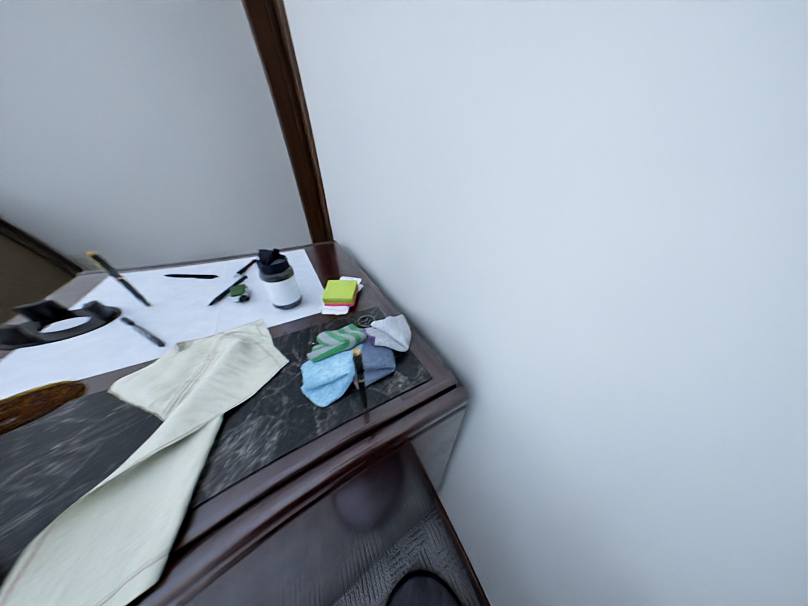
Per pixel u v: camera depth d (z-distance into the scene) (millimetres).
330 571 513
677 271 174
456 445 566
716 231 159
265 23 1343
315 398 365
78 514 279
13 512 297
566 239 220
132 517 273
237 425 341
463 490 610
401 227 495
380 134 468
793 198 143
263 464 301
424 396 375
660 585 263
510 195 255
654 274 182
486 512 531
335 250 895
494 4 235
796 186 142
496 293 309
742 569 210
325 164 908
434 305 463
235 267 771
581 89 192
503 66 236
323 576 502
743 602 219
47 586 250
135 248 1647
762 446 176
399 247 531
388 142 448
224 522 274
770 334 158
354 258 931
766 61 143
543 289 251
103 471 314
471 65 263
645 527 251
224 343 453
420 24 315
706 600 238
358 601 714
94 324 536
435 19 294
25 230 1474
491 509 506
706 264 165
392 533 670
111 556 256
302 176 1715
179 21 1321
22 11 1213
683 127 161
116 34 1283
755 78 145
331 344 413
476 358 390
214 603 293
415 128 367
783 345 157
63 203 1460
